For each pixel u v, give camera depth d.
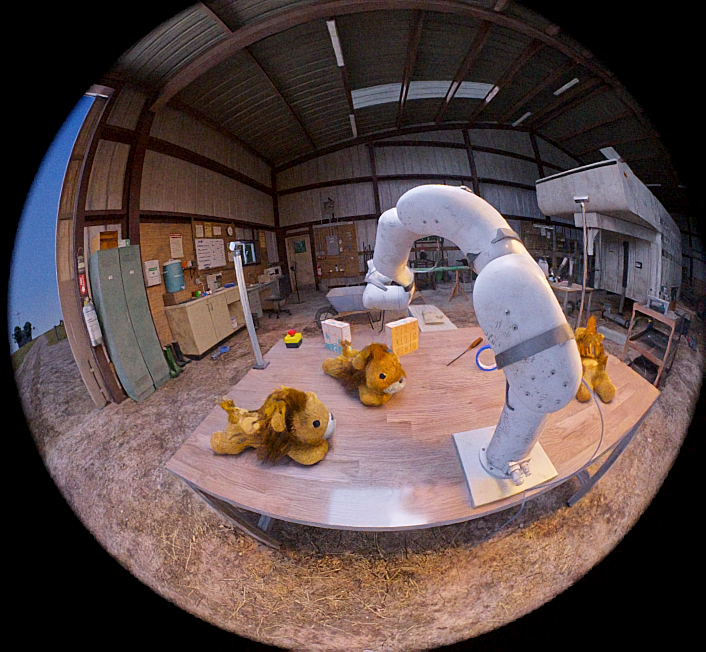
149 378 1.685
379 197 6.705
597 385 0.342
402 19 1.030
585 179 1.441
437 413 0.510
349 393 0.647
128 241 1.512
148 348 1.753
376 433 0.473
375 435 0.467
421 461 0.371
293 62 2.019
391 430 0.477
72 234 0.712
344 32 1.401
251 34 0.722
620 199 0.936
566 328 0.143
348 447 0.436
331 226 6.892
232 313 3.924
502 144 5.522
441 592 0.231
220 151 3.548
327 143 6.156
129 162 1.316
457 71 2.610
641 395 0.203
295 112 3.867
